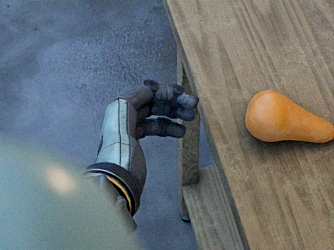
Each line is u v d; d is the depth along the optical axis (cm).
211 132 93.0
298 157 90.3
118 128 71.5
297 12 104.6
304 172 89.1
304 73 98.1
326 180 88.4
